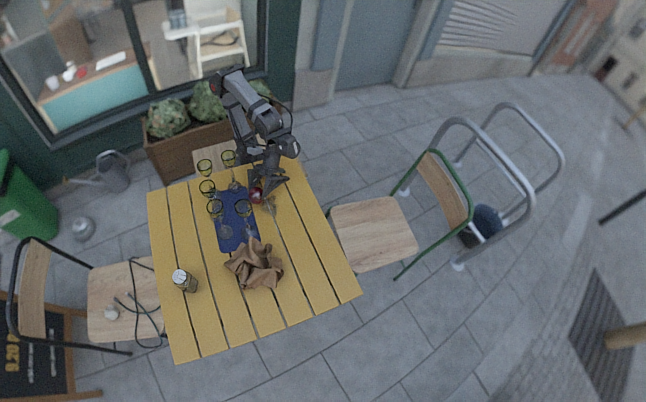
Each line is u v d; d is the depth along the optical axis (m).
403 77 2.624
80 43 2.100
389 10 1.929
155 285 0.893
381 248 1.120
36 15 1.162
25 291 0.499
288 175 0.938
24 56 1.320
